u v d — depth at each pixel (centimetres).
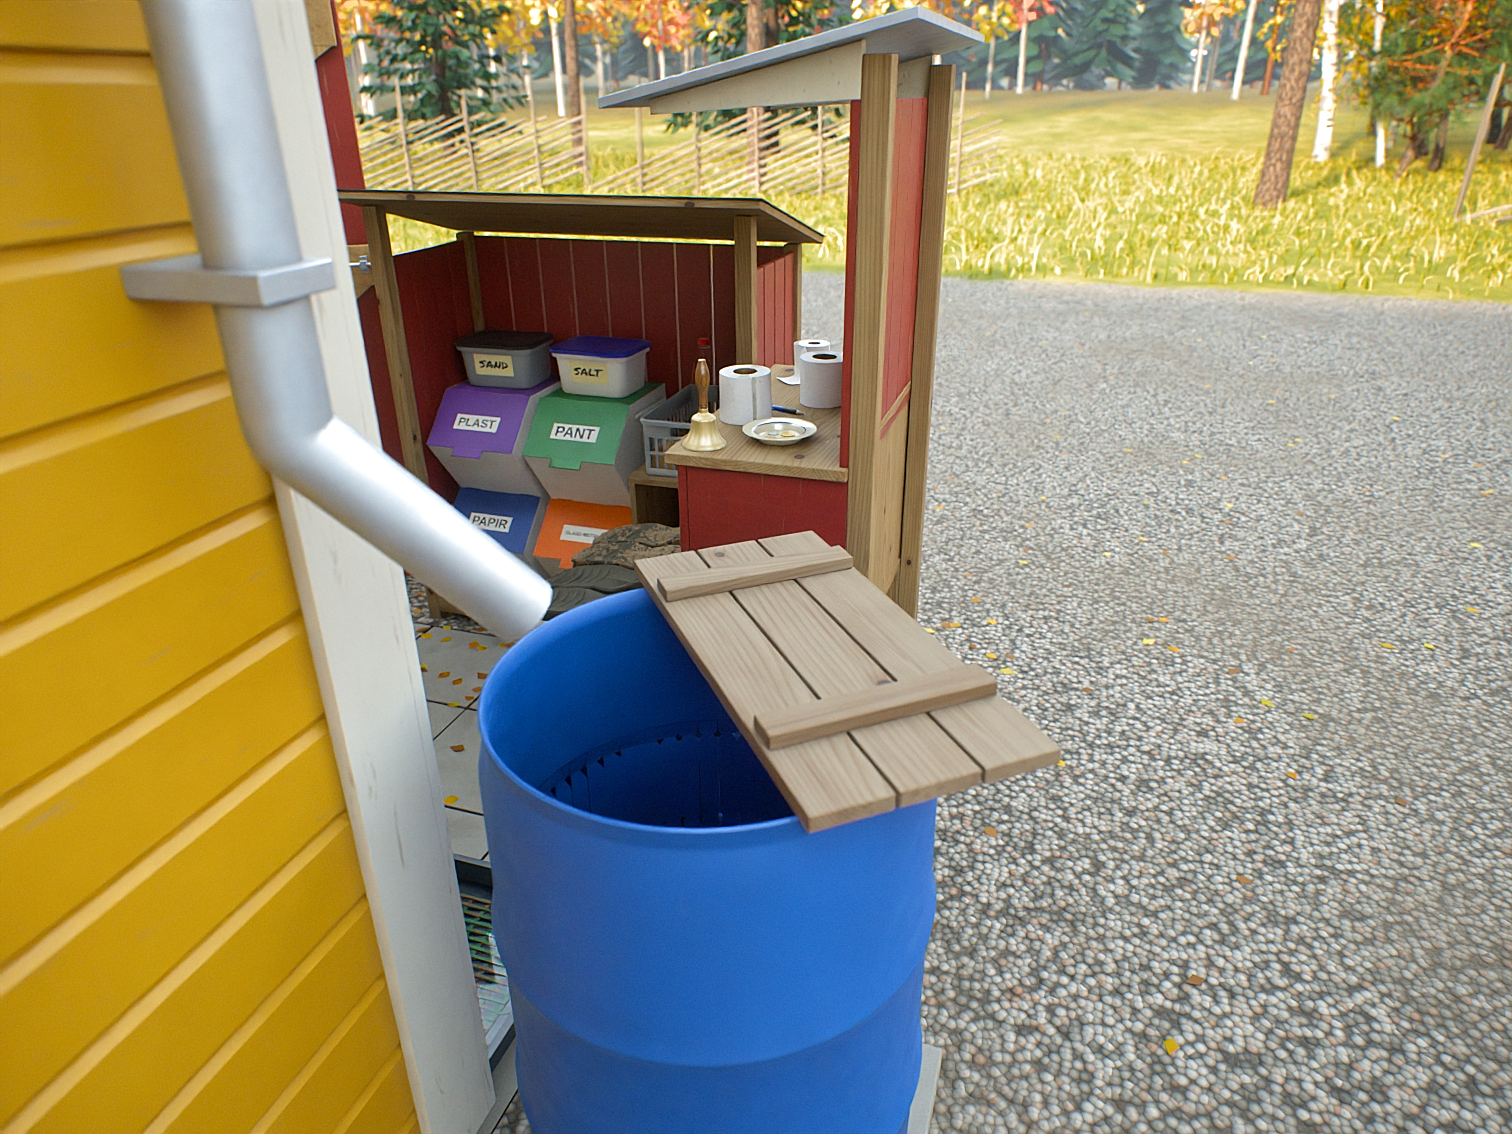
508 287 320.6
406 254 290.3
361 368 105.0
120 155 78.4
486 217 284.0
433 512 92.1
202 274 77.0
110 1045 88.4
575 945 104.4
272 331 79.4
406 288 292.3
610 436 290.1
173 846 92.5
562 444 293.0
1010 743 103.5
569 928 103.8
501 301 323.5
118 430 81.4
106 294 78.8
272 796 103.3
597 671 143.6
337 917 115.8
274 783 103.3
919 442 228.6
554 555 307.2
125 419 82.3
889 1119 127.0
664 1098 109.7
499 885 114.1
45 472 75.9
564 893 101.9
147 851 90.2
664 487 306.7
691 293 301.7
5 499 73.3
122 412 82.3
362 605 110.0
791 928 100.8
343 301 101.2
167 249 83.8
